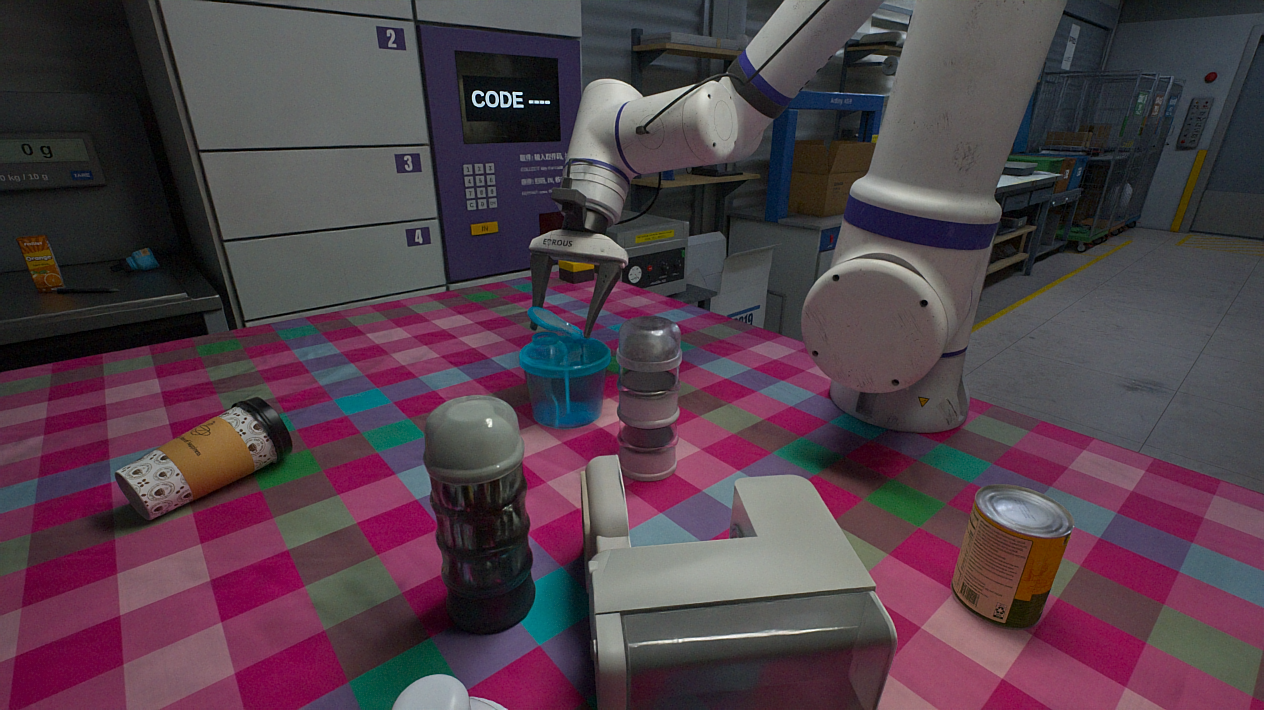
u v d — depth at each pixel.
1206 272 5.390
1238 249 6.351
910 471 0.750
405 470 0.740
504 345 1.136
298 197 1.470
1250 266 5.628
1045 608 0.544
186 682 0.464
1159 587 0.570
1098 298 4.582
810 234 3.003
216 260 1.450
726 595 0.423
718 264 3.127
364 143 1.532
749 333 1.213
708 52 2.573
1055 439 0.828
